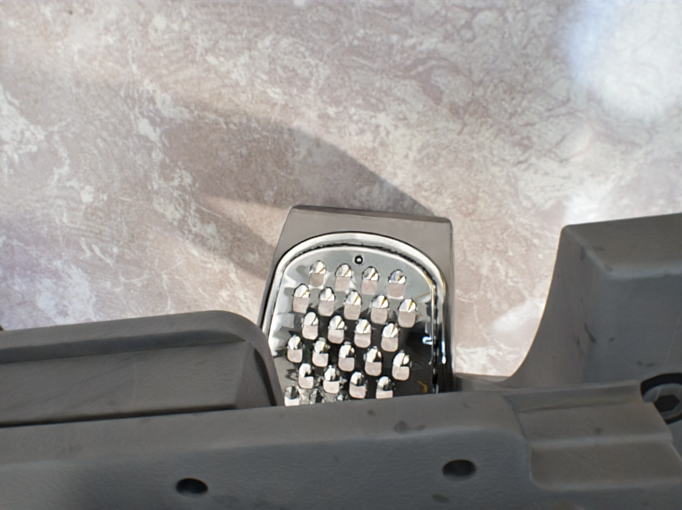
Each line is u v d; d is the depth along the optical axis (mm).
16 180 192
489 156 143
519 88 133
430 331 136
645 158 132
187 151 167
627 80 126
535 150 139
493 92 135
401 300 139
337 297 143
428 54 135
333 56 142
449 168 147
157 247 188
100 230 192
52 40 162
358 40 138
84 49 161
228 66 151
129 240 190
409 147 147
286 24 141
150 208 181
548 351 68
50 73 168
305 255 147
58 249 202
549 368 69
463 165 146
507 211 148
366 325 140
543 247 150
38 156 184
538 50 128
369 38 137
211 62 152
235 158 164
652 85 125
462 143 143
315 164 157
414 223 145
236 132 160
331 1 136
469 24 130
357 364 141
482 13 128
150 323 50
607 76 127
